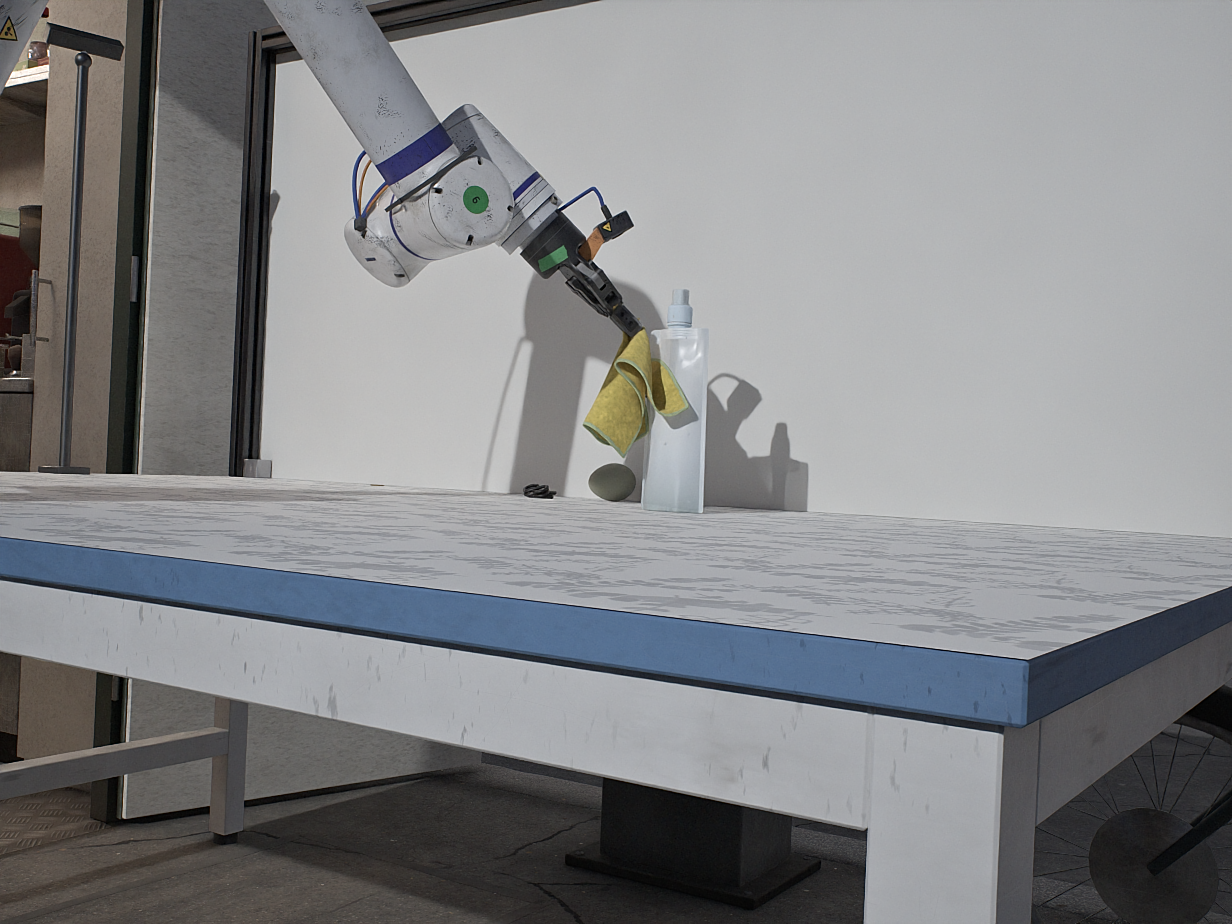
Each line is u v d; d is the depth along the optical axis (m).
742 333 1.938
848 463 1.838
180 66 2.586
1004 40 1.730
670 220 2.015
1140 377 1.622
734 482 1.939
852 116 1.849
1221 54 1.581
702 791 0.488
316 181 2.457
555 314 2.134
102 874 2.274
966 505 1.741
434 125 1.381
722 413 1.954
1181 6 1.608
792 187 1.899
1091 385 1.655
